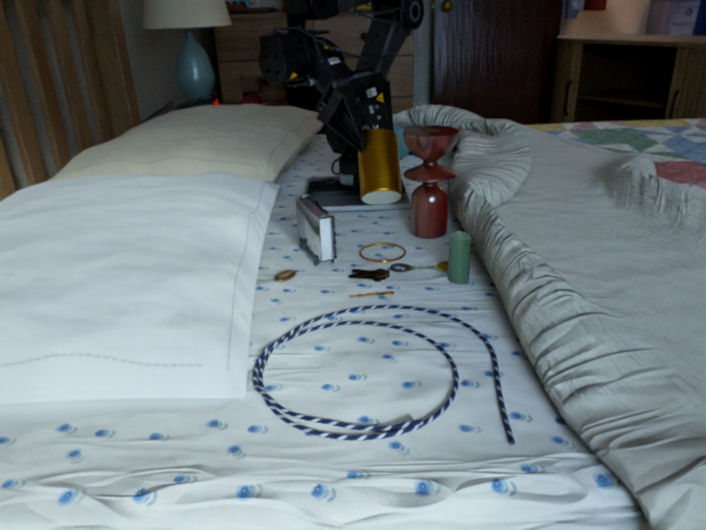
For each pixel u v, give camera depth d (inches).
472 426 20.56
